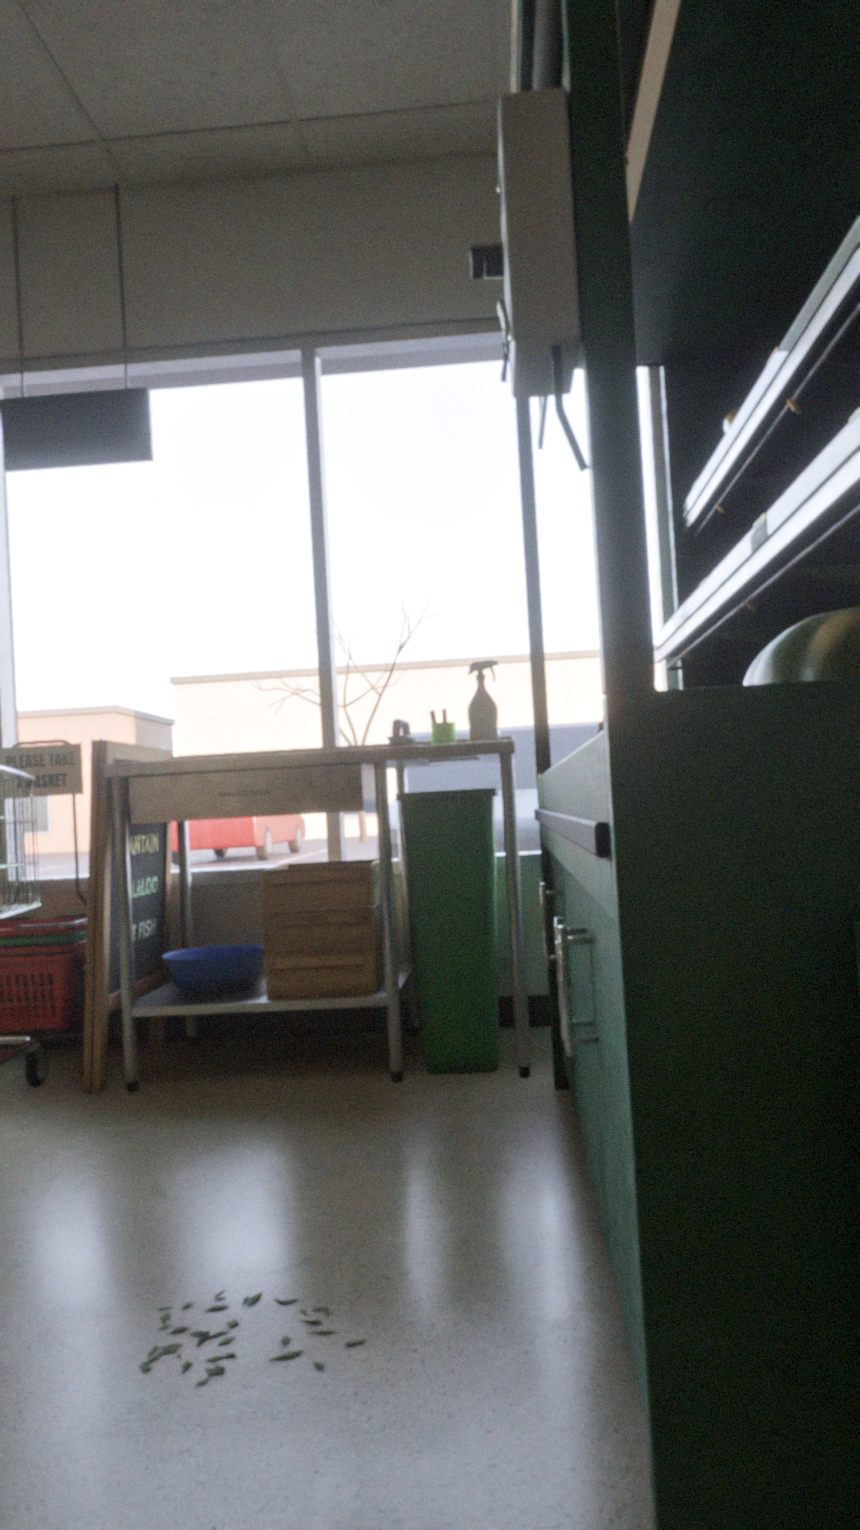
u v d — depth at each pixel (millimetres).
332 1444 1189
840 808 791
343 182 3416
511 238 821
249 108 3110
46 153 3266
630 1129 802
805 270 2191
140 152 3287
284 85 3011
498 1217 1807
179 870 3325
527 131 821
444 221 3389
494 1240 1713
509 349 876
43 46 2815
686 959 797
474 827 2761
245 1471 1150
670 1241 793
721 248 2083
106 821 2807
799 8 1458
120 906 2787
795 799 793
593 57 817
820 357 1599
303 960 2797
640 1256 796
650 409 3351
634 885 801
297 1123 2418
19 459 3425
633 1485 1091
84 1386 1342
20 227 3494
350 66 2957
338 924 2805
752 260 2137
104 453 3404
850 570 1592
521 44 1494
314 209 3421
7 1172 2191
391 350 3483
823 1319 784
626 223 812
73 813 3392
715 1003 794
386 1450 1172
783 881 793
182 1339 1447
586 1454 1146
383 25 2811
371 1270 1628
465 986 2771
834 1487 780
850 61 1570
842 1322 783
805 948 790
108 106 3071
